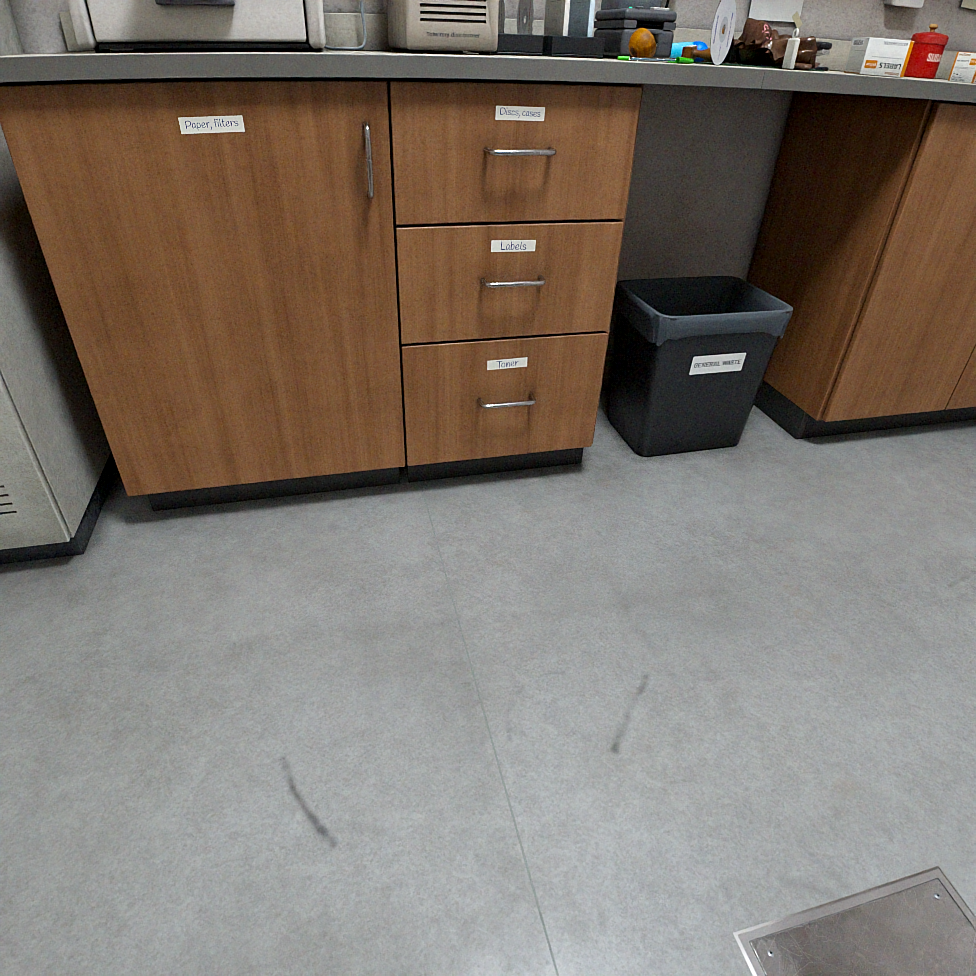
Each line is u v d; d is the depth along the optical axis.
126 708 1.035
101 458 1.472
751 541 1.435
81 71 0.909
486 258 1.239
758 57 1.322
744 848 0.878
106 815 0.889
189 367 1.224
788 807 0.928
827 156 1.565
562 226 1.237
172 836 0.870
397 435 1.421
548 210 1.213
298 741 0.999
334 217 1.132
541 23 1.422
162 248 1.093
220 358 1.229
